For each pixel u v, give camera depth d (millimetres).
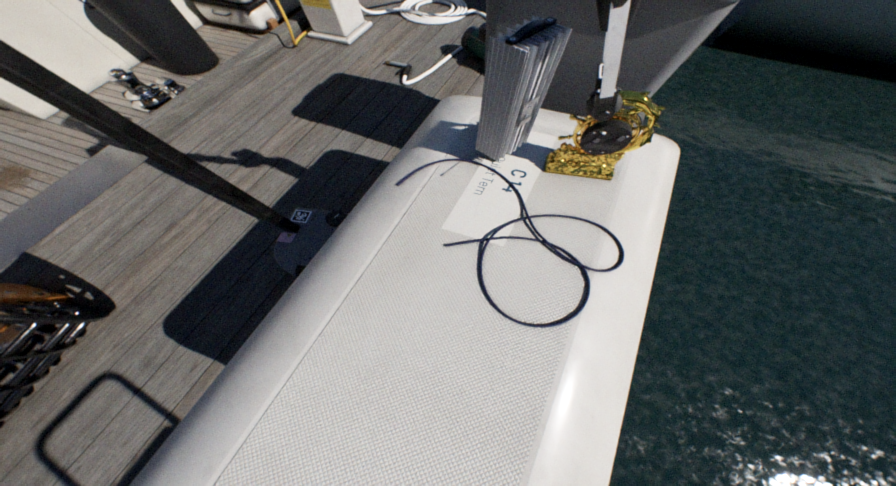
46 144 1349
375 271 390
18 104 1340
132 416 829
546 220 422
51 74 360
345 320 360
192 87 1422
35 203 1185
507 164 472
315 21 1633
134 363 895
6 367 896
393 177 485
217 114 1426
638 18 493
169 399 848
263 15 1651
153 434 808
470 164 475
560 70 632
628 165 469
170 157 515
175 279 1023
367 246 411
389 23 1792
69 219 1150
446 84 1504
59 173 1264
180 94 1398
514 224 420
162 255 1068
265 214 776
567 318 353
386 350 343
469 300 369
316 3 1522
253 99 1475
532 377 327
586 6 500
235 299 985
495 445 298
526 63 285
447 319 358
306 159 1278
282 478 288
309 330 357
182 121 1407
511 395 319
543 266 389
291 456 296
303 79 1545
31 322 698
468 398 318
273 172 1246
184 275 1030
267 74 1570
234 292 997
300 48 1681
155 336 932
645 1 467
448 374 329
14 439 808
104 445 798
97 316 871
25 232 1121
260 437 304
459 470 289
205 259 1058
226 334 932
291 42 1712
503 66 292
